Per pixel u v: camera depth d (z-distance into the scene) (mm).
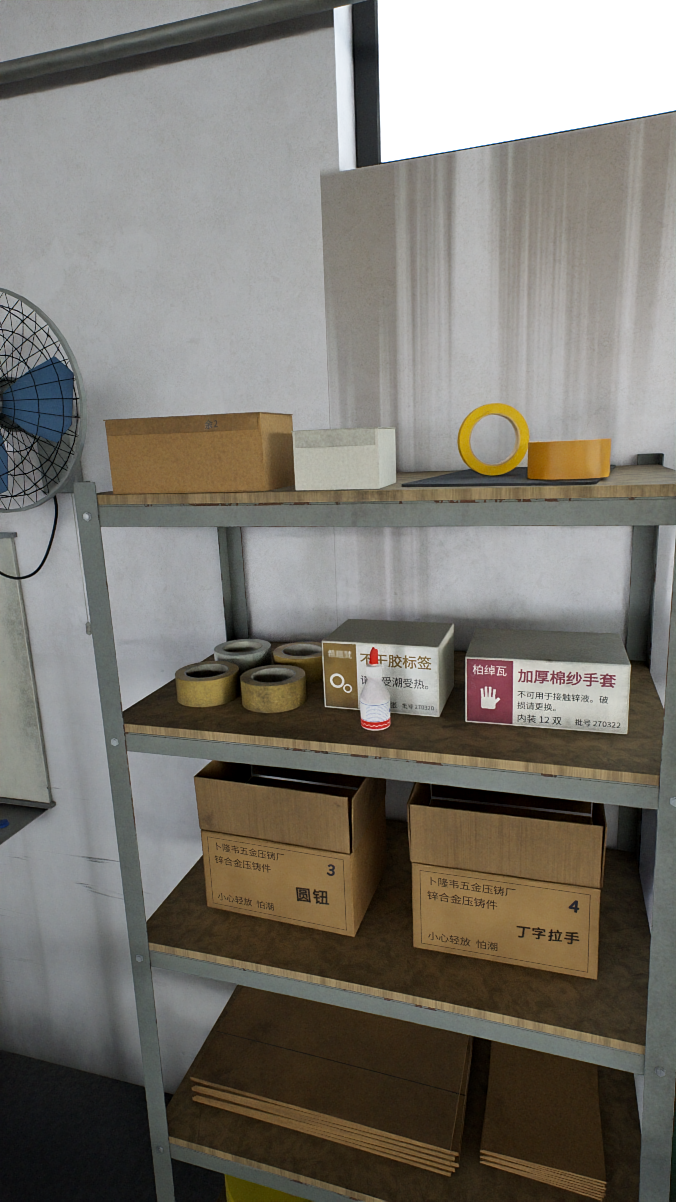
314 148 1341
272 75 1335
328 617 1555
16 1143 1929
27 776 1915
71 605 1758
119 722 1151
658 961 966
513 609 1427
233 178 1399
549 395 1315
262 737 1079
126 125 1440
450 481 986
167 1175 1360
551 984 1116
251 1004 1562
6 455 1488
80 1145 1912
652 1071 1006
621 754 972
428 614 1483
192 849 1820
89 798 1885
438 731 1070
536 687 1055
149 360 1542
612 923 1247
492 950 1164
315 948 1213
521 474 1079
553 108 1339
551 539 1373
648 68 1283
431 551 1450
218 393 1512
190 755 1127
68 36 1434
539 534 1378
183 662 1697
